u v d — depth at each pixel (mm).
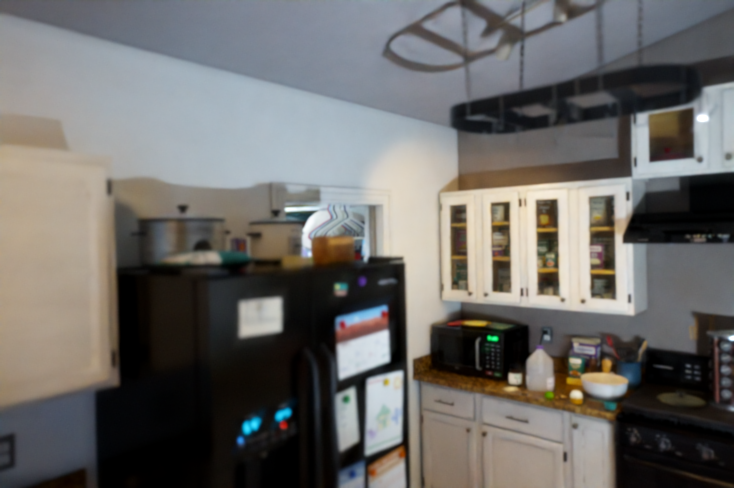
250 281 1567
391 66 2724
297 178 2768
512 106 1826
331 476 1740
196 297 1520
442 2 2232
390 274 2066
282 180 2692
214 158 2396
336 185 2987
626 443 2609
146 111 2161
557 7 2201
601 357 3324
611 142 3254
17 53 1825
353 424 1898
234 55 2327
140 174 2139
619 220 2948
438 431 3445
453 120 1999
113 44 2066
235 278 1527
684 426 2532
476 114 1918
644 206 3120
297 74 2612
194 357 1520
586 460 2829
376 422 1993
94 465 2000
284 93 2708
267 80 2614
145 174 2155
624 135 3205
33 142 1857
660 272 3096
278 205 2656
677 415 2540
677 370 2969
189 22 2031
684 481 2447
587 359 3290
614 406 2746
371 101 3123
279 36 2246
